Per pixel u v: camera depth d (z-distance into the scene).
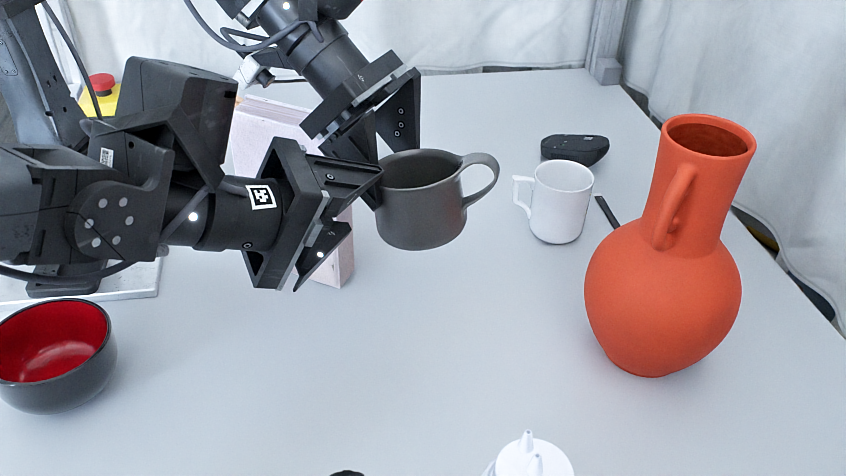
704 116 0.643
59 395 0.646
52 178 0.389
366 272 0.870
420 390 0.727
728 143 0.640
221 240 0.510
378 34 1.252
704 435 0.694
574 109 1.225
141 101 0.463
